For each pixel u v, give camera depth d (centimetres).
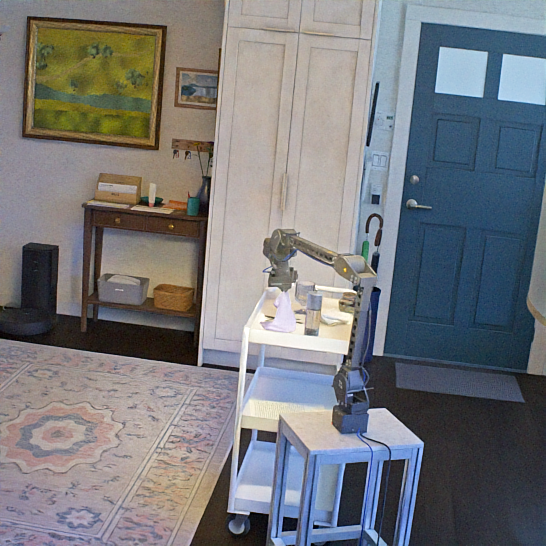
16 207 614.6
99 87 586.9
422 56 559.4
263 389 392.7
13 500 375.3
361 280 311.2
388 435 322.1
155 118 584.1
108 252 612.6
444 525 389.4
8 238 620.0
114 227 576.2
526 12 545.4
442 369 584.4
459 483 429.8
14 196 613.1
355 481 423.8
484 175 569.7
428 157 573.2
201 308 581.6
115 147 596.9
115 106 588.4
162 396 500.9
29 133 597.4
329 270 530.6
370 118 524.4
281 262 353.0
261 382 400.4
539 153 562.3
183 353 572.3
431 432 486.4
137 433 451.9
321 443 310.9
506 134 563.1
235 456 355.6
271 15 504.4
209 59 576.9
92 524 363.9
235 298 541.5
